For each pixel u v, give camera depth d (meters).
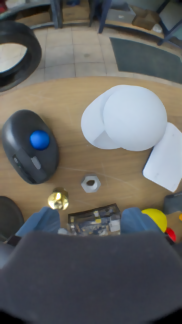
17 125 0.147
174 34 0.587
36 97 0.184
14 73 0.827
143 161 0.222
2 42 0.312
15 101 0.180
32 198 0.210
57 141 0.200
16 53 0.786
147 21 0.551
